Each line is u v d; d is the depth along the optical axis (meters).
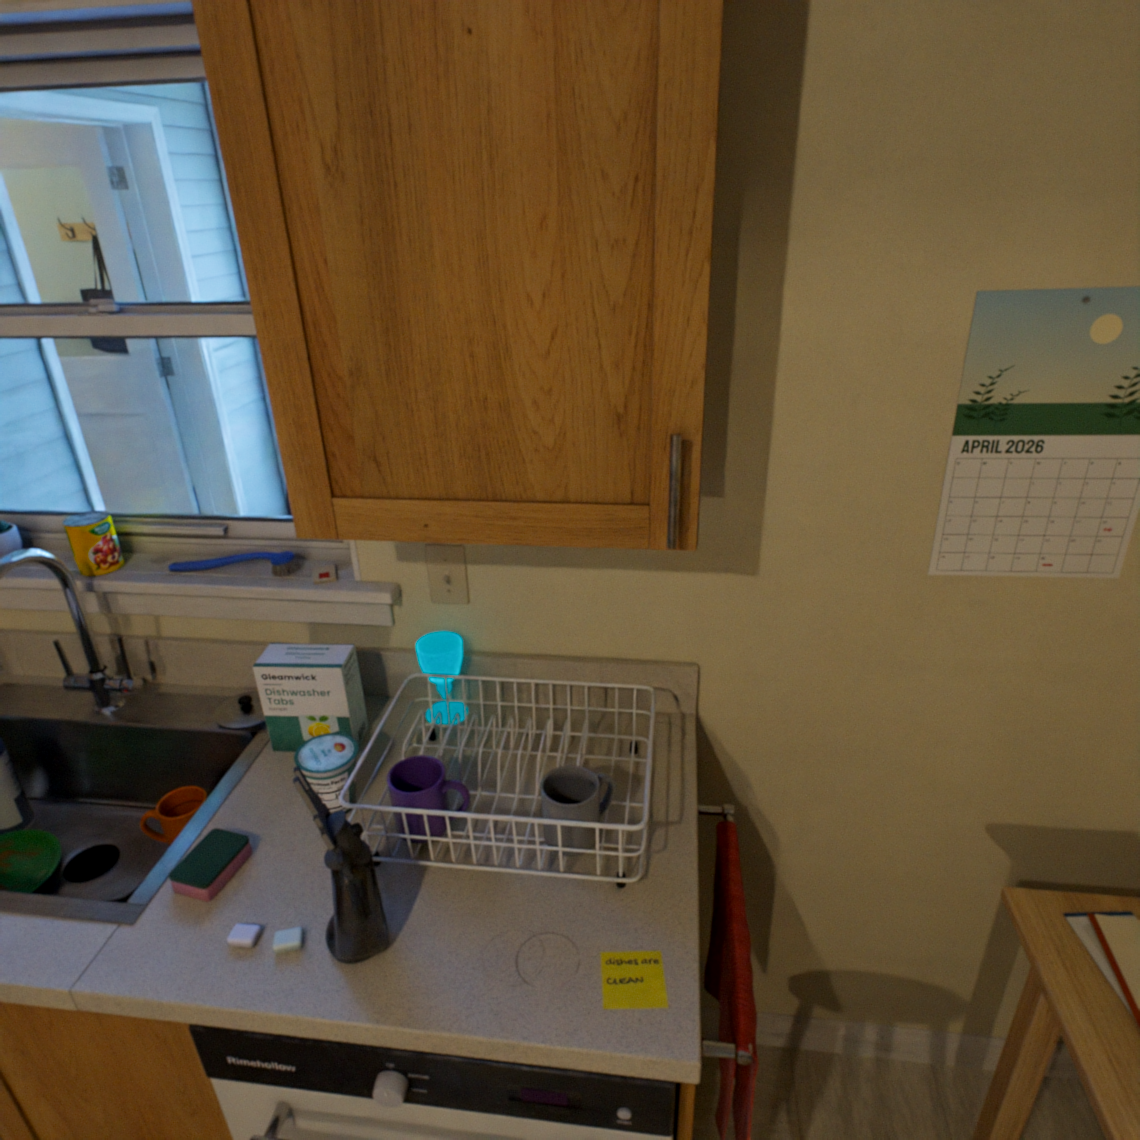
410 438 0.952
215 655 1.500
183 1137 1.156
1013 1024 1.314
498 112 0.787
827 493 1.222
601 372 0.887
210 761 1.434
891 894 1.564
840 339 1.120
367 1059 0.945
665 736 1.361
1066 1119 1.637
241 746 1.408
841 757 1.436
